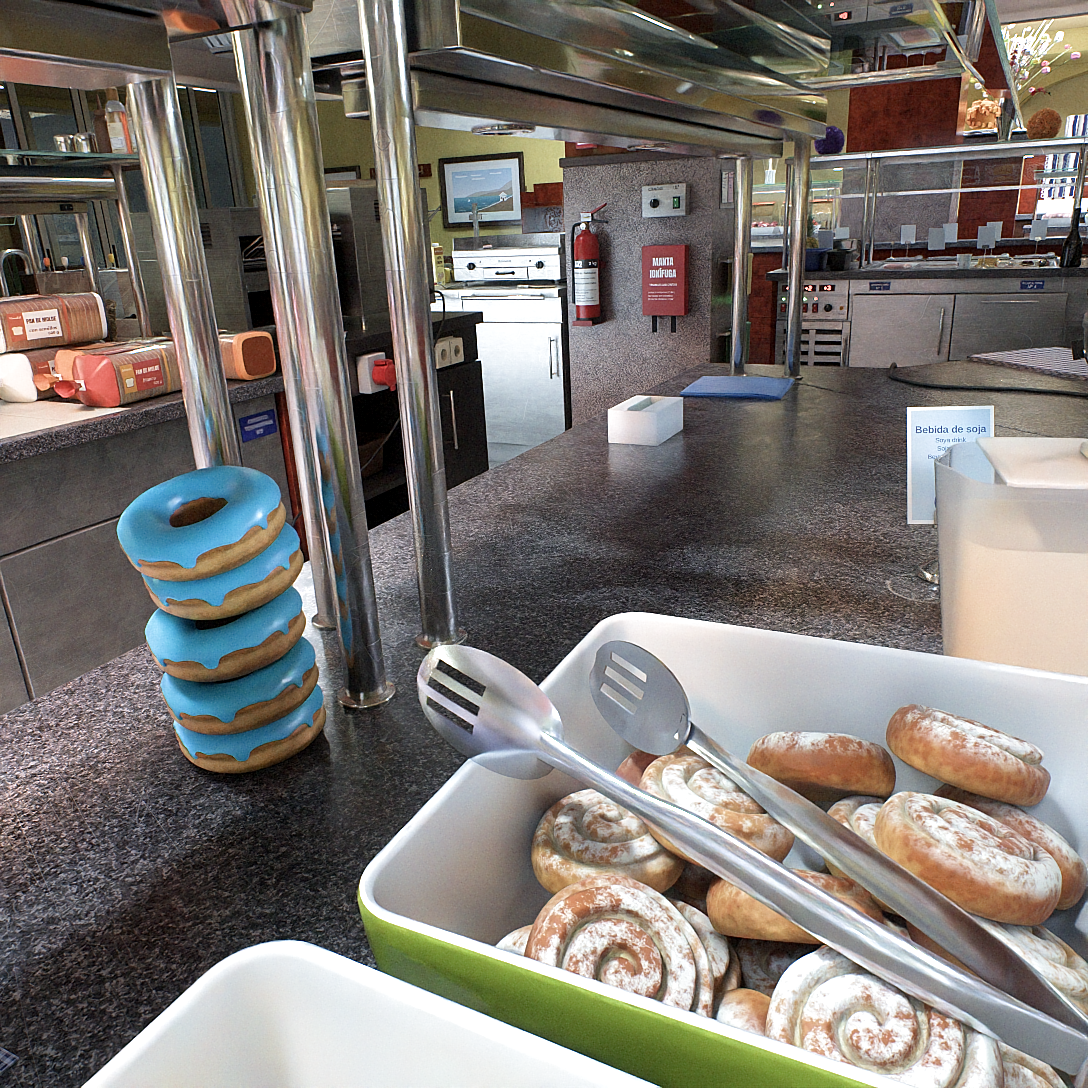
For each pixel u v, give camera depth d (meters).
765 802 0.360
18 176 2.014
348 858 0.495
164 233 0.586
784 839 0.361
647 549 0.926
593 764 0.329
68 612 1.905
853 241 4.868
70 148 3.106
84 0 0.430
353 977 0.262
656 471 1.202
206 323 0.612
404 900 0.322
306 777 0.570
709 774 0.381
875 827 0.359
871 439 1.309
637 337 4.239
